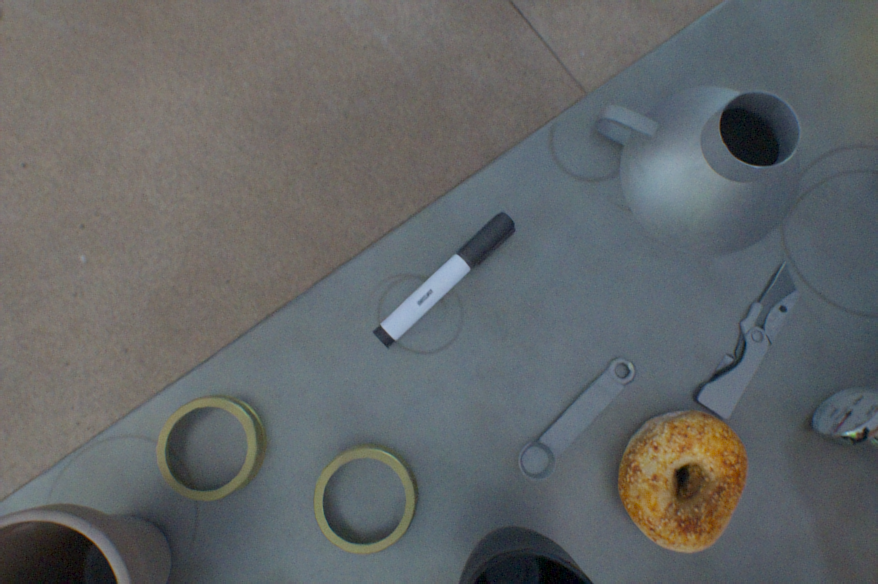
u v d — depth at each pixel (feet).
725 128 1.456
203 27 4.726
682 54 1.489
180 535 1.287
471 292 1.383
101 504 1.297
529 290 1.384
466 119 4.607
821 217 1.419
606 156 1.442
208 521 1.293
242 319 4.330
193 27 4.726
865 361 1.361
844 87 1.477
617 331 1.369
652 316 1.376
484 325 1.370
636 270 1.394
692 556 1.287
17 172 4.511
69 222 4.446
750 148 1.448
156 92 4.629
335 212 4.473
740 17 1.508
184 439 1.322
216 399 1.283
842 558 1.288
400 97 4.635
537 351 1.360
